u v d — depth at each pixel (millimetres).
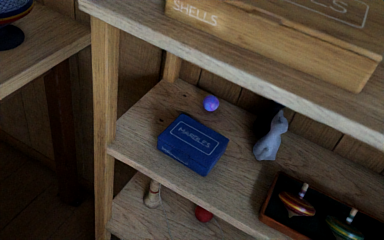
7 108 1383
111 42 538
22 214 1340
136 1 507
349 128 407
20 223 1315
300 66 446
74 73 1067
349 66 419
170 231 909
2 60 783
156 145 713
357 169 761
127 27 479
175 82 864
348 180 735
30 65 786
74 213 1377
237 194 663
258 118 771
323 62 430
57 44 855
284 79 434
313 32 415
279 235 619
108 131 666
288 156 754
